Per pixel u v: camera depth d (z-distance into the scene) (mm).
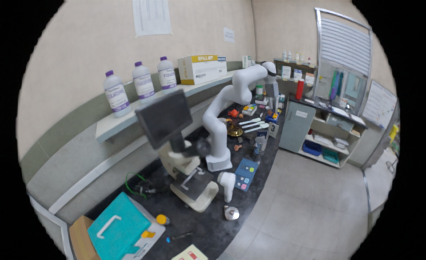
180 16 429
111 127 248
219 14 630
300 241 504
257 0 848
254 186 492
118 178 447
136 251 180
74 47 133
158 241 287
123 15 223
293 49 1054
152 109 211
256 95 1603
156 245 269
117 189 434
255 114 1107
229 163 635
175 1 349
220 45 784
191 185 391
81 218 180
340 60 603
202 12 515
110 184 407
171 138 262
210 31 645
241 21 898
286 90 1467
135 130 488
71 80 181
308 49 897
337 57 615
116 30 243
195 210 396
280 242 595
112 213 252
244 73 413
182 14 429
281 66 1322
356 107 685
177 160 287
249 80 428
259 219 894
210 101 876
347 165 946
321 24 514
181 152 288
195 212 416
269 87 538
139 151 533
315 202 804
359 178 607
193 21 507
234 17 783
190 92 450
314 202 811
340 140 915
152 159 616
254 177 536
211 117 548
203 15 533
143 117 198
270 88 536
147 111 203
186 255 244
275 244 596
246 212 388
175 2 353
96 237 138
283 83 1444
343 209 479
